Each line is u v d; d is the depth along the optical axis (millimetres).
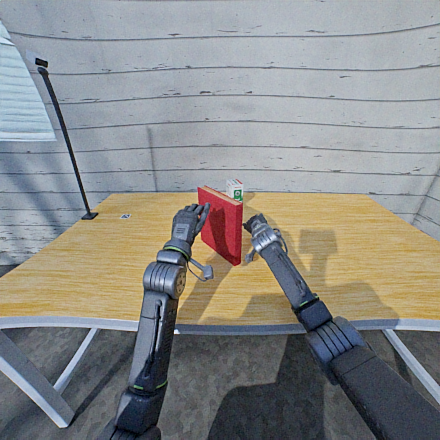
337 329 351
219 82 1045
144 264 654
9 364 588
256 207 1033
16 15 949
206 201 667
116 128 1162
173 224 494
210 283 585
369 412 224
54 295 525
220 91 1066
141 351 344
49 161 1259
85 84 1054
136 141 1197
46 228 1507
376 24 913
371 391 238
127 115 1128
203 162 1249
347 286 559
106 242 760
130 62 1005
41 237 1550
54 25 951
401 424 207
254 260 676
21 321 480
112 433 304
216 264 659
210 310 502
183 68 1016
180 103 1098
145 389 323
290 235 805
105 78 1040
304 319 400
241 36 945
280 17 907
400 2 887
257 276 609
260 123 1137
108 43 969
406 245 726
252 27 927
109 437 300
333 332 351
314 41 944
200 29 936
